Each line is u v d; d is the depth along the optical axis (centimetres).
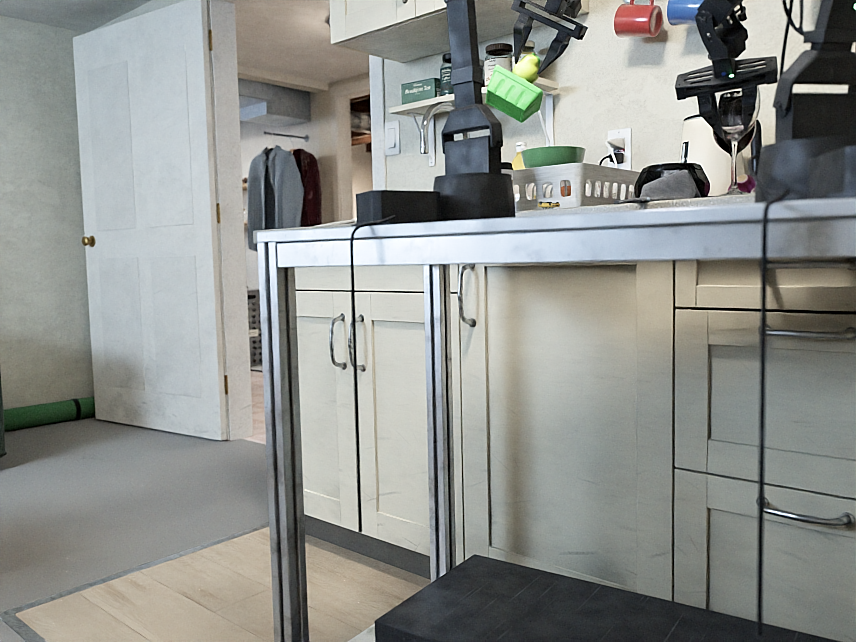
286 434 113.0
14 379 386.0
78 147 405.9
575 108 209.5
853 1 84.3
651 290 135.2
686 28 186.9
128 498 260.8
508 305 158.0
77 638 163.3
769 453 123.5
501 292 159.0
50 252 397.0
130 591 186.3
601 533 147.0
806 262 113.4
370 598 179.3
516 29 144.1
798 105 87.8
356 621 168.1
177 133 337.2
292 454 115.0
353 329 98.8
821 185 78.9
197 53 326.0
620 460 143.0
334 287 194.1
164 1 351.4
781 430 122.7
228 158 335.7
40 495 266.6
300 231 107.1
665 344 134.2
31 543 220.3
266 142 588.2
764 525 125.7
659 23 185.3
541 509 156.2
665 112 192.1
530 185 191.7
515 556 160.8
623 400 141.6
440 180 114.6
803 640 107.5
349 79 519.0
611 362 142.7
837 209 68.6
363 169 887.2
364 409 189.9
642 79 195.6
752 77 116.9
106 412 387.2
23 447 338.6
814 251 70.1
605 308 142.7
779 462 122.5
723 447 128.6
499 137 114.3
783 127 89.4
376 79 259.8
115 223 369.0
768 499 124.2
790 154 86.6
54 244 398.4
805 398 119.8
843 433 116.5
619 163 200.7
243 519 236.7
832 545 118.8
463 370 166.7
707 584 132.9
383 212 106.4
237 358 343.1
